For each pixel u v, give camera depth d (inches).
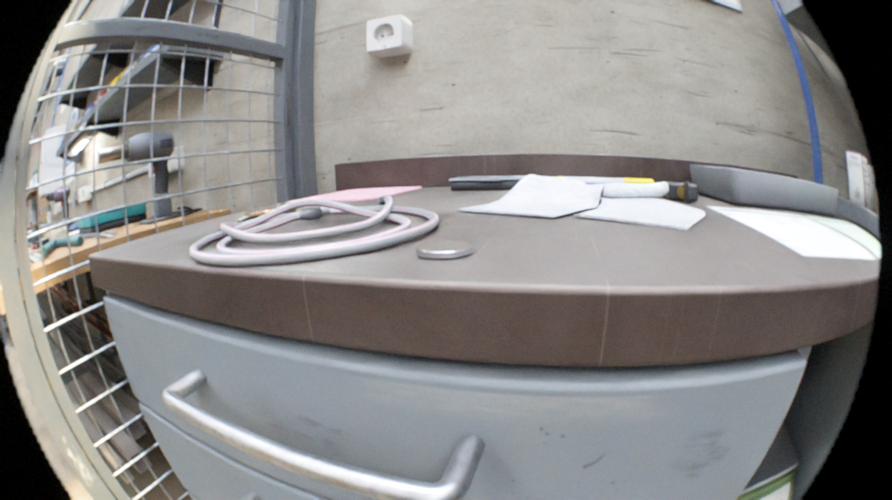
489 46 23.64
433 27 24.33
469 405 5.55
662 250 6.24
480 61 24.09
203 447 8.79
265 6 27.53
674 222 8.56
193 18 30.33
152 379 8.82
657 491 4.95
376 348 5.78
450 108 25.46
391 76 26.05
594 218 10.05
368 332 5.75
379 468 6.46
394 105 26.50
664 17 19.13
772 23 14.57
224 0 28.66
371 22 23.38
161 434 9.97
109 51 9.64
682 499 4.82
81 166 45.76
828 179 16.10
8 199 4.46
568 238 7.63
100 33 8.20
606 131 22.80
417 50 25.07
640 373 5.01
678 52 19.60
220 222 14.19
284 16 22.35
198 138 32.80
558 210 10.89
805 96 13.76
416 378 5.71
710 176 15.43
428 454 6.02
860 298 2.70
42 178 43.90
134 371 9.33
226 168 32.27
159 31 12.28
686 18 18.47
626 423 4.89
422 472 6.17
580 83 22.54
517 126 24.48
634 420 4.84
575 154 21.93
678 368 4.90
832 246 5.13
